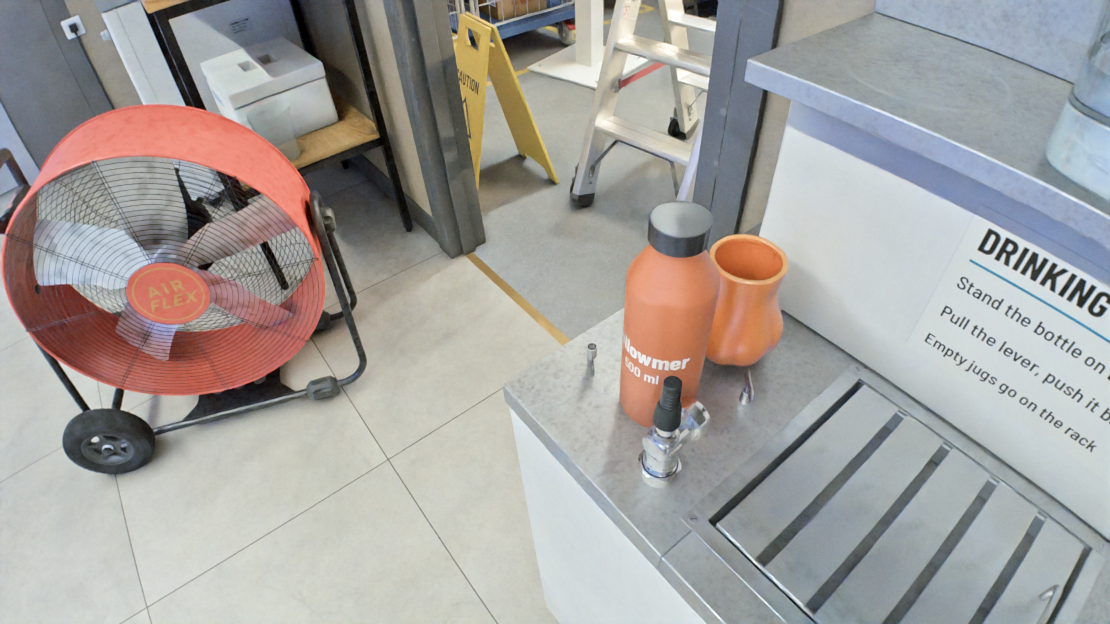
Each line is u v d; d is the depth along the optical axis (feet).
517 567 3.734
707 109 2.337
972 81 1.250
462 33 5.880
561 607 2.862
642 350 1.404
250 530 3.971
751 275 1.729
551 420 1.656
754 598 1.279
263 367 4.562
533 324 5.306
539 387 1.743
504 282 5.742
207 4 3.993
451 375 4.918
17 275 3.407
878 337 1.646
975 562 1.283
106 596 3.603
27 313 3.510
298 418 4.666
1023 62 1.337
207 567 3.772
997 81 1.253
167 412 4.754
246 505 4.114
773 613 1.252
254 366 4.599
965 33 1.422
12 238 3.054
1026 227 1.164
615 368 1.782
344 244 6.320
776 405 1.655
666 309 1.271
